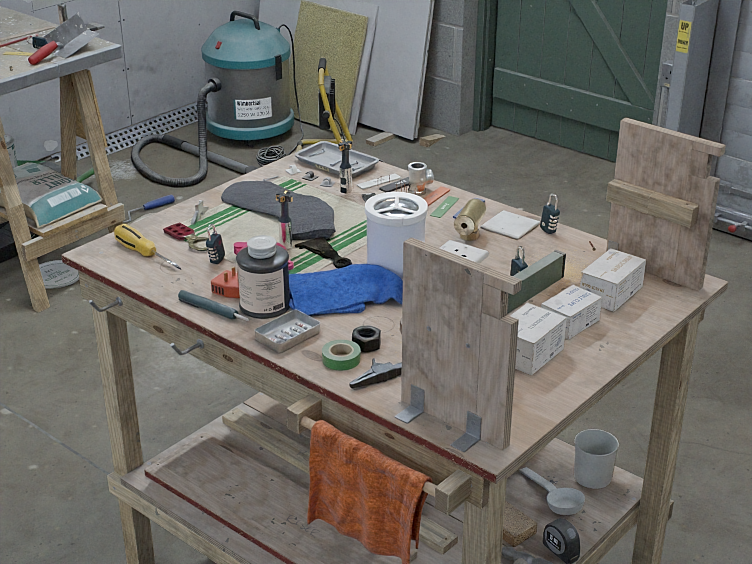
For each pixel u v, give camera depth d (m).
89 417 3.109
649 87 4.315
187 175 4.446
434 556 2.222
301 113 4.890
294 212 2.327
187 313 2.027
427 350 1.720
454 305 1.648
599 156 4.574
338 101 4.747
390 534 1.800
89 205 3.644
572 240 2.263
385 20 4.642
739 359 3.352
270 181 2.497
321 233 2.253
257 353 1.918
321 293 2.038
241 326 1.990
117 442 2.414
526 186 4.362
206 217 2.345
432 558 2.217
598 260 2.077
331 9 4.735
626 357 1.907
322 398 1.866
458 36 4.583
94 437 3.034
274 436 2.514
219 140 4.740
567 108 4.561
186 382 3.251
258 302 1.997
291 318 2.001
